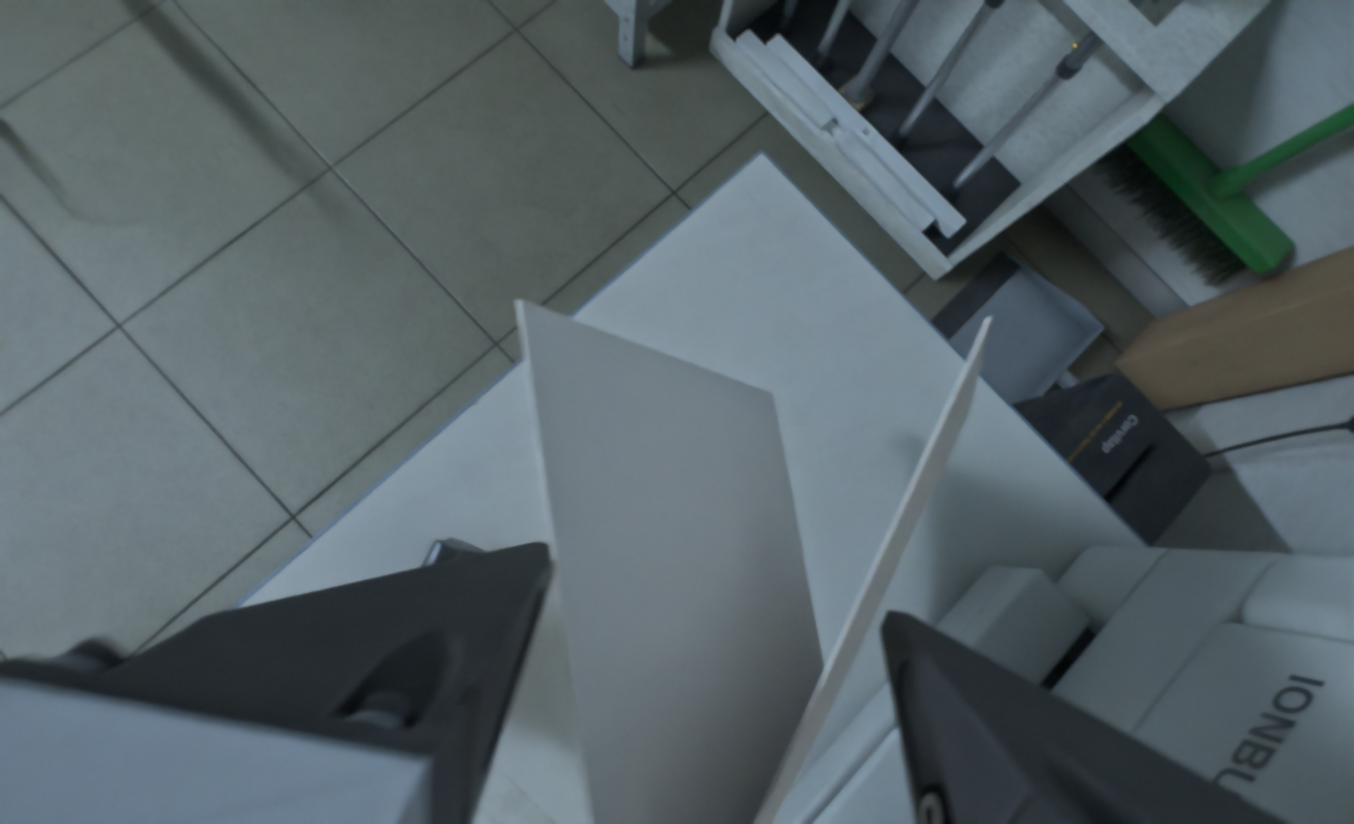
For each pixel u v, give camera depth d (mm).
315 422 1036
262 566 996
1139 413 797
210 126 1090
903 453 344
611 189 1147
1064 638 286
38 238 1034
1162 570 285
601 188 1146
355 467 1032
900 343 353
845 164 1147
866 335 351
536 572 106
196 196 1070
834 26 1097
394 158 1115
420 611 85
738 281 348
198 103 1093
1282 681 205
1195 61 737
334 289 1071
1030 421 896
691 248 348
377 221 1095
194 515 997
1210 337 1012
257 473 1016
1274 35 814
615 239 1134
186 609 977
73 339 1017
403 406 1054
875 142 1154
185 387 1024
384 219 1097
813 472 337
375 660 72
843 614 328
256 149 1092
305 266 1071
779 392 342
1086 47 813
